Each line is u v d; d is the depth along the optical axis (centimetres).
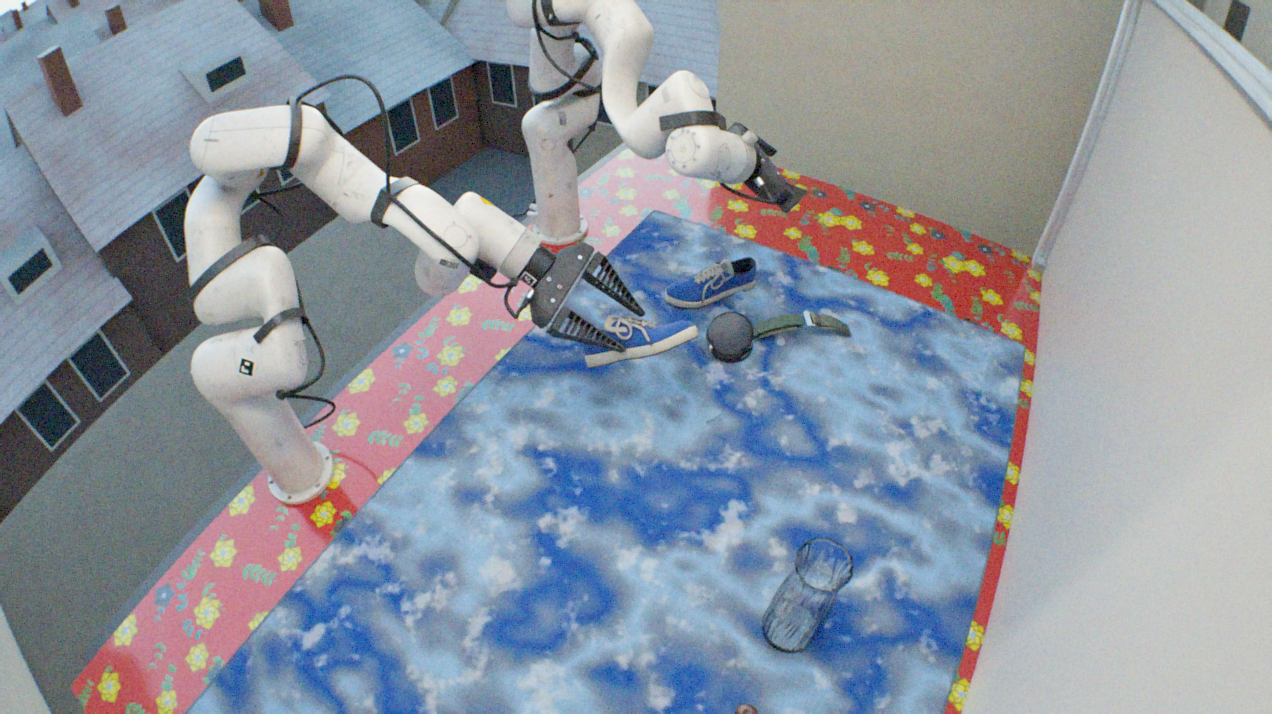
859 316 121.2
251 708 69.1
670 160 82.0
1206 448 37.9
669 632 79.7
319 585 83.2
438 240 74.9
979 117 145.3
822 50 157.2
